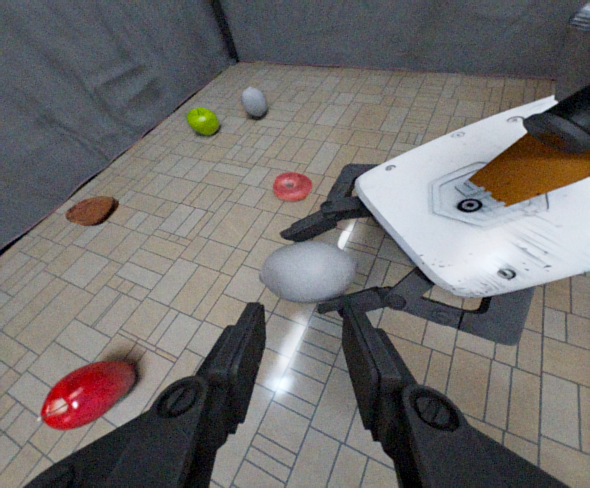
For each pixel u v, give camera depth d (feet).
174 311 1.068
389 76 1.883
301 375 0.883
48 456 0.841
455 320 0.301
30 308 1.159
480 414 0.770
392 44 1.752
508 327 0.277
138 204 1.451
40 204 1.425
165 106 1.886
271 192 1.379
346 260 0.455
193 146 1.694
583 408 0.749
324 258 0.431
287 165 1.482
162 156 1.674
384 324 0.942
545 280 0.232
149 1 1.477
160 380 0.928
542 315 0.896
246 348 0.203
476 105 1.578
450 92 1.684
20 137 1.239
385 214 0.331
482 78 1.729
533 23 1.392
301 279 0.421
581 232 0.223
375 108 1.686
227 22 2.001
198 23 1.851
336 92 1.849
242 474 0.759
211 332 1.002
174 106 1.980
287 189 1.276
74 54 1.277
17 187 1.298
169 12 1.603
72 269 1.253
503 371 0.821
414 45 1.721
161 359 0.968
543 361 0.823
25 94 1.185
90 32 1.283
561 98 0.179
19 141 1.246
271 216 1.287
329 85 1.914
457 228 0.277
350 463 0.744
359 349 0.204
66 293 1.180
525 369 0.817
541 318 0.892
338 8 1.647
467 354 0.859
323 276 0.415
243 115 1.828
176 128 1.839
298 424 0.809
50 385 0.964
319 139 1.578
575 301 0.908
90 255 1.288
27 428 0.894
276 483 0.739
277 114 1.784
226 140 1.687
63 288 1.198
